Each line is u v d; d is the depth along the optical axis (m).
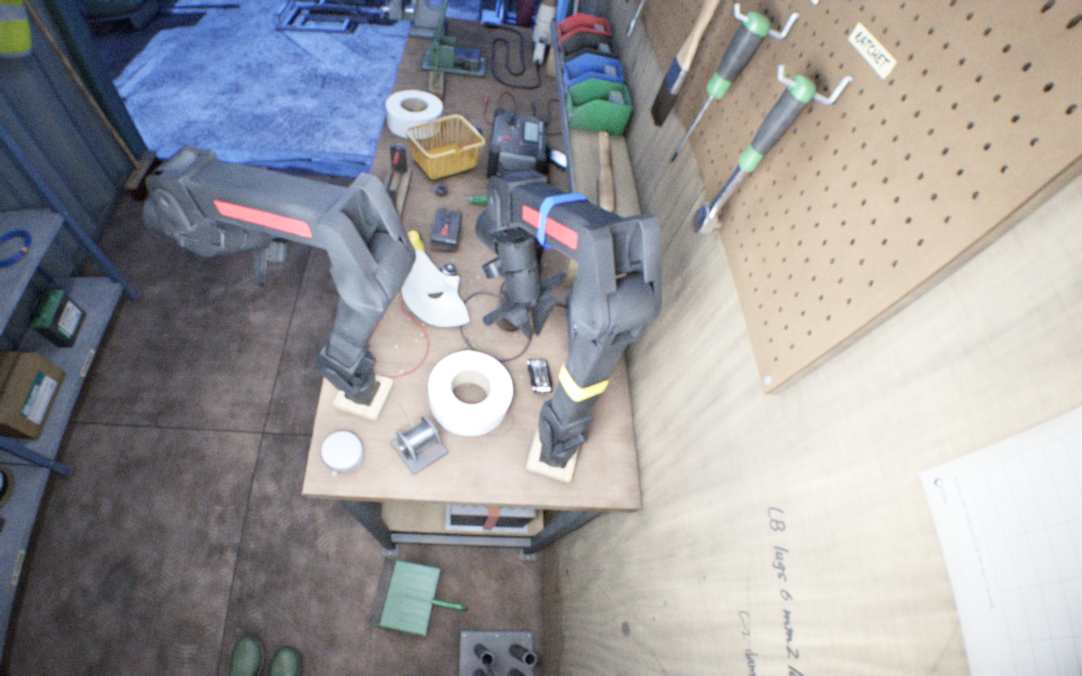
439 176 1.037
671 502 0.696
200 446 1.595
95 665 1.272
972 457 0.259
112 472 1.507
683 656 0.623
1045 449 0.210
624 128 0.929
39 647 1.254
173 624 1.363
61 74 1.434
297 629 1.422
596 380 0.552
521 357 0.876
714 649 0.551
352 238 0.381
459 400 0.821
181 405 1.641
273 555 1.496
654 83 0.798
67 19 1.296
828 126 0.363
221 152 2.180
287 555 1.504
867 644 0.333
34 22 1.204
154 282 1.825
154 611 1.367
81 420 1.555
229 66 2.511
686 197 0.680
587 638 1.053
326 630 1.435
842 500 0.375
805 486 0.421
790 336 0.427
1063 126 0.169
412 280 0.863
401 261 0.446
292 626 1.423
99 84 1.603
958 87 0.231
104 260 1.549
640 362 0.845
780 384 0.443
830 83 0.354
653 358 0.789
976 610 0.246
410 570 1.544
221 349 1.752
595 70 0.988
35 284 1.579
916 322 0.306
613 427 0.848
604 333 0.446
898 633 0.306
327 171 2.214
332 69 2.602
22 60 1.197
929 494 0.290
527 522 1.356
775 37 0.422
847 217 0.351
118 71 2.404
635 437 0.852
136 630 1.336
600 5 1.157
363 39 2.799
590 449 0.823
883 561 0.328
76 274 1.775
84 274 1.791
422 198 1.005
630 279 0.440
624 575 0.862
